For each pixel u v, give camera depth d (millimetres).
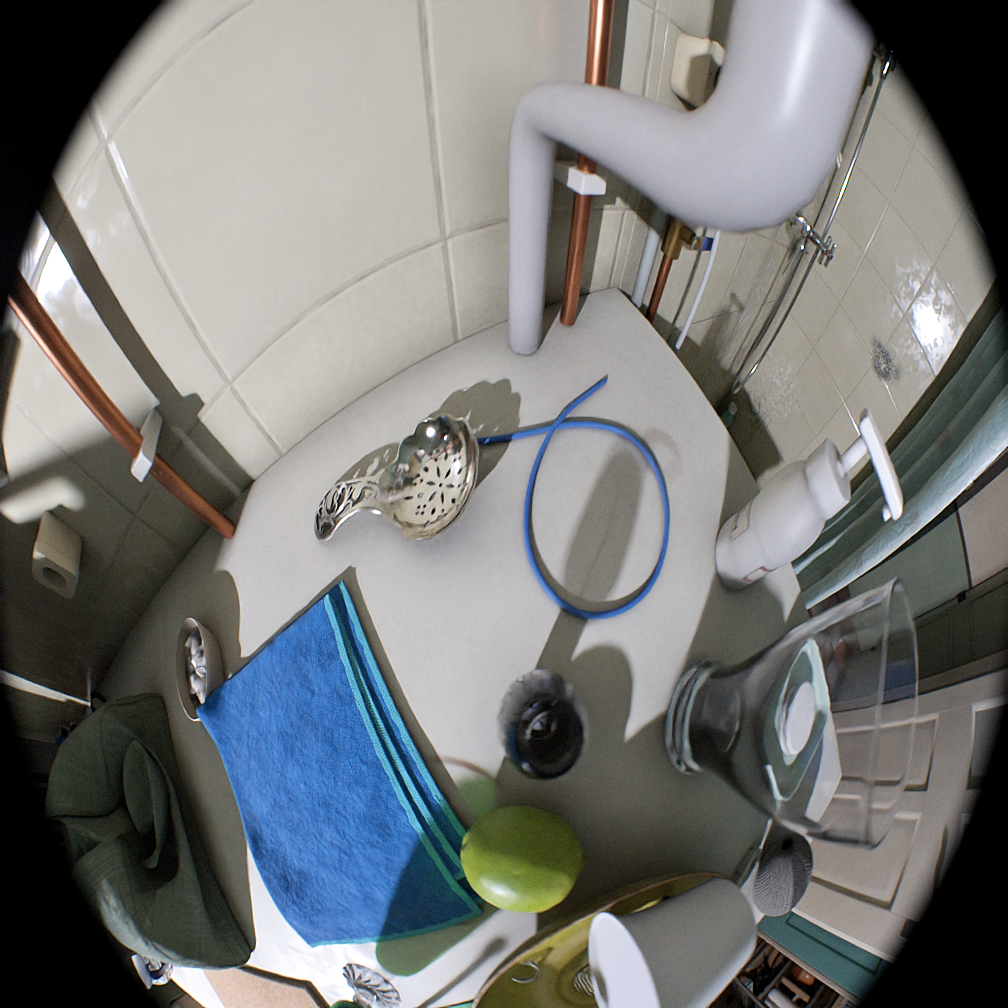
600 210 215
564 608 183
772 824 104
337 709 152
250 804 112
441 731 160
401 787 139
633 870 119
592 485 214
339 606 180
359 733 148
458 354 259
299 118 61
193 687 129
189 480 156
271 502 212
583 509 208
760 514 141
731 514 206
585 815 139
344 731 147
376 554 198
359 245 151
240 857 90
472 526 204
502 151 144
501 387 245
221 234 75
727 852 107
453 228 180
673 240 242
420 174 135
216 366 128
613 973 50
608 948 64
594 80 88
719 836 116
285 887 84
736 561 167
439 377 250
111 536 81
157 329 68
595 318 280
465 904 110
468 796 145
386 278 183
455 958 91
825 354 485
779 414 795
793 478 115
